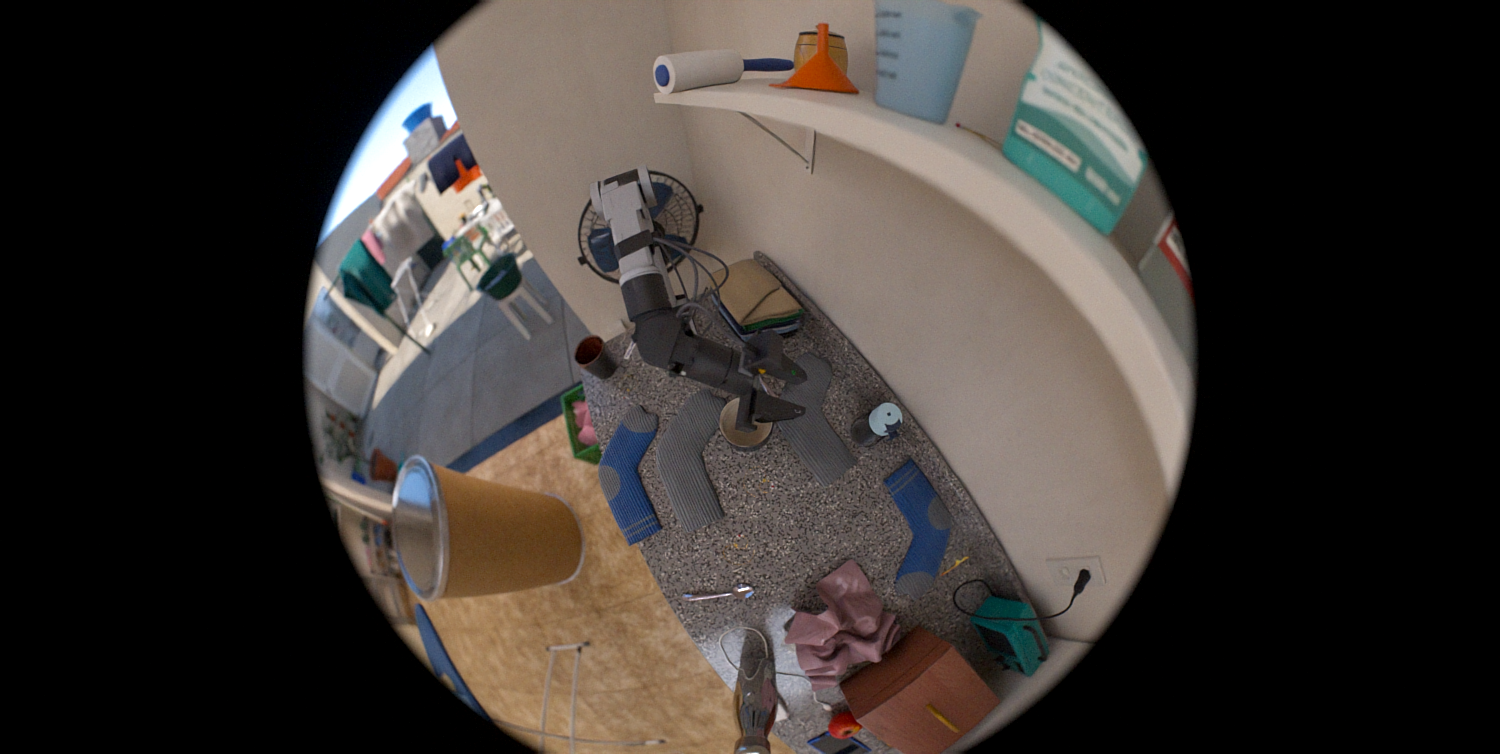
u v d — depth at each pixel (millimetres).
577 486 1289
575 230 822
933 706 117
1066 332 161
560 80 392
